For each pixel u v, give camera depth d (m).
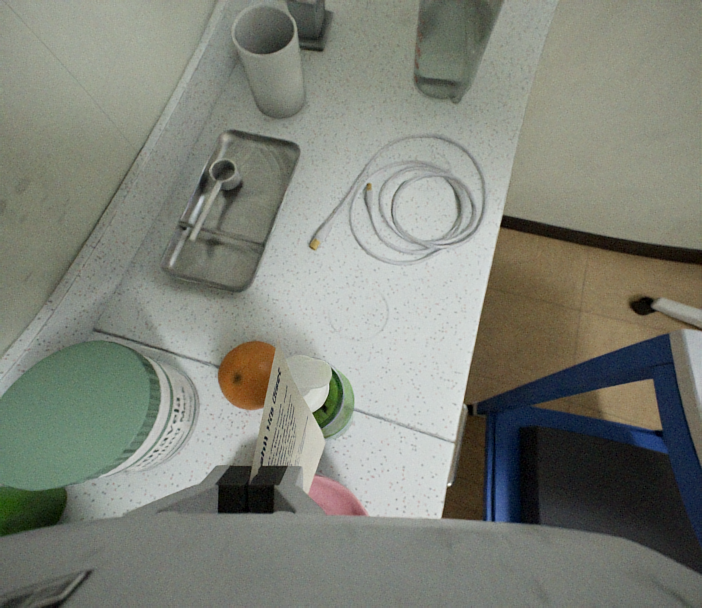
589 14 0.794
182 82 0.518
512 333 1.263
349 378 0.437
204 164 0.548
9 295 0.391
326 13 0.622
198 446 0.419
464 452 1.148
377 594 0.065
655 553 0.083
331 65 0.601
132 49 0.452
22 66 0.367
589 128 0.974
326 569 0.071
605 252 1.347
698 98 0.894
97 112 0.425
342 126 0.561
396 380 0.434
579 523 0.803
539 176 1.145
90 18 0.411
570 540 0.082
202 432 0.424
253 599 0.065
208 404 0.434
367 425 0.419
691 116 0.923
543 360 1.230
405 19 0.625
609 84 0.883
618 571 0.076
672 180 1.061
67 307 0.427
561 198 1.199
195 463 0.414
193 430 0.419
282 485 0.120
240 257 0.493
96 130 0.427
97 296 0.460
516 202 1.269
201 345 0.458
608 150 1.015
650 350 0.451
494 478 0.929
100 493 0.409
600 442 0.849
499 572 0.072
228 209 0.518
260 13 0.512
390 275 0.479
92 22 0.412
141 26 0.459
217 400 0.435
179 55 0.516
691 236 1.223
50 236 0.408
